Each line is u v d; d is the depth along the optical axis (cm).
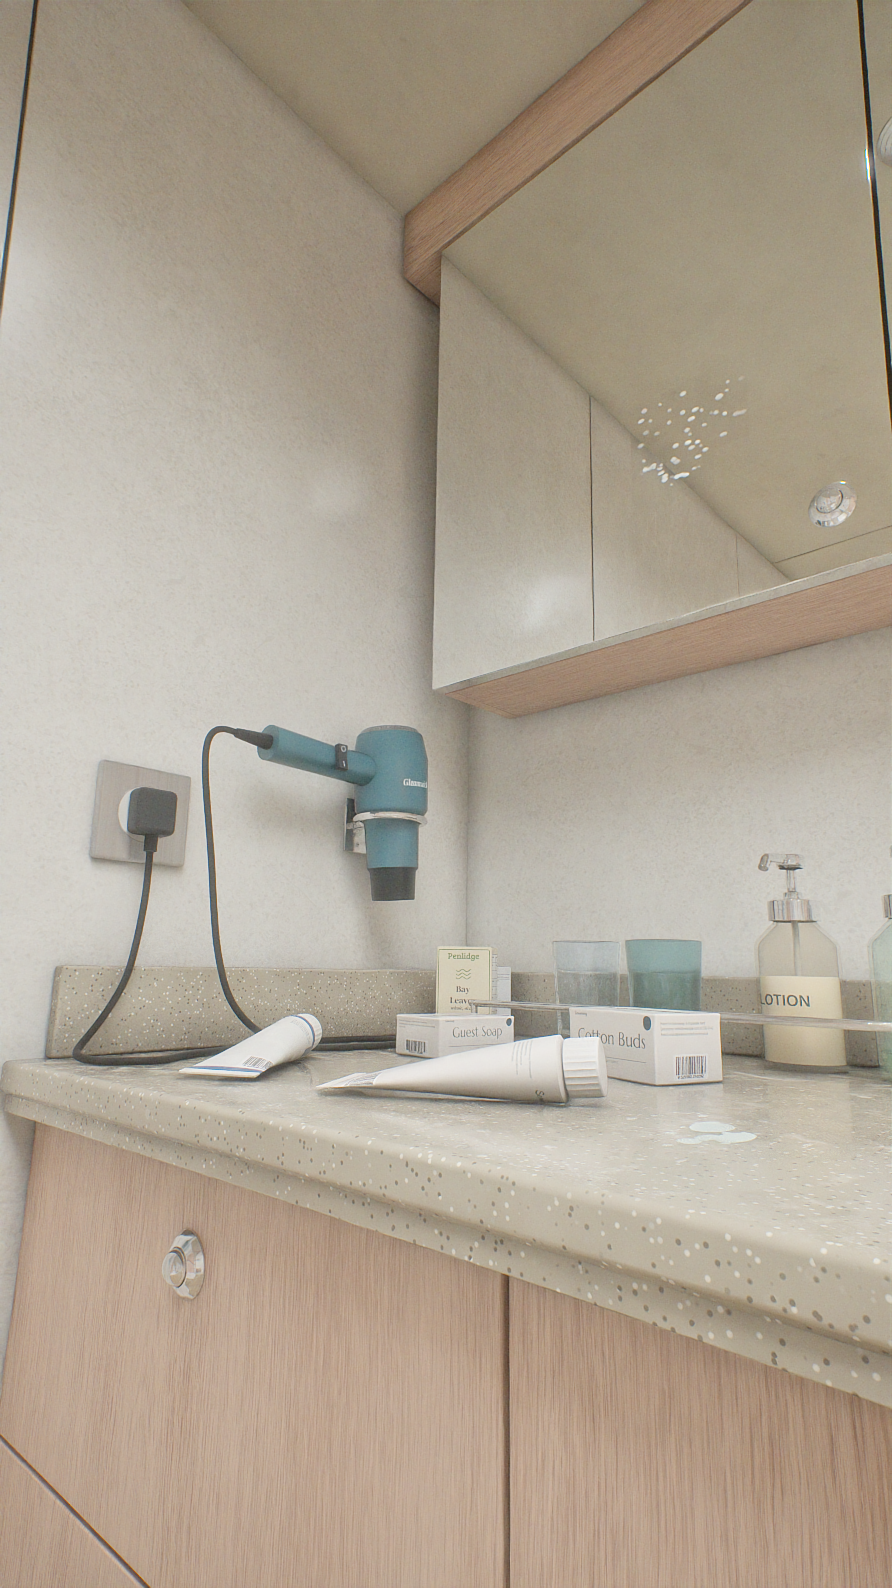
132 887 71.3
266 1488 39.7
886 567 63.5
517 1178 29.6
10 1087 60.1
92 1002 65.6
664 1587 26.8
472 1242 31.0
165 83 85.2
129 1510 46.7
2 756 64.9
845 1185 29.2
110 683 72.2
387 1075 46.5
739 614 71.9
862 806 73.5
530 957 95.3
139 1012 68.3
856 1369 22.1
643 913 86.3
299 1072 56.8
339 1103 44.1
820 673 78.0
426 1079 45.5
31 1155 62.9
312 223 98.3
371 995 87.0
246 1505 40.4
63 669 69.3
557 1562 29.3
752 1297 23.6
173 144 84.9
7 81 72.8
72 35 78.1
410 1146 33.8
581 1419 29.5
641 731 90.1
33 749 66.7
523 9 88.1
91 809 69.5
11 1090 59.9
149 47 84.3
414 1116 40.6
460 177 103.9
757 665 82.3
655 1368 28.0
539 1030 90.4
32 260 72.2
